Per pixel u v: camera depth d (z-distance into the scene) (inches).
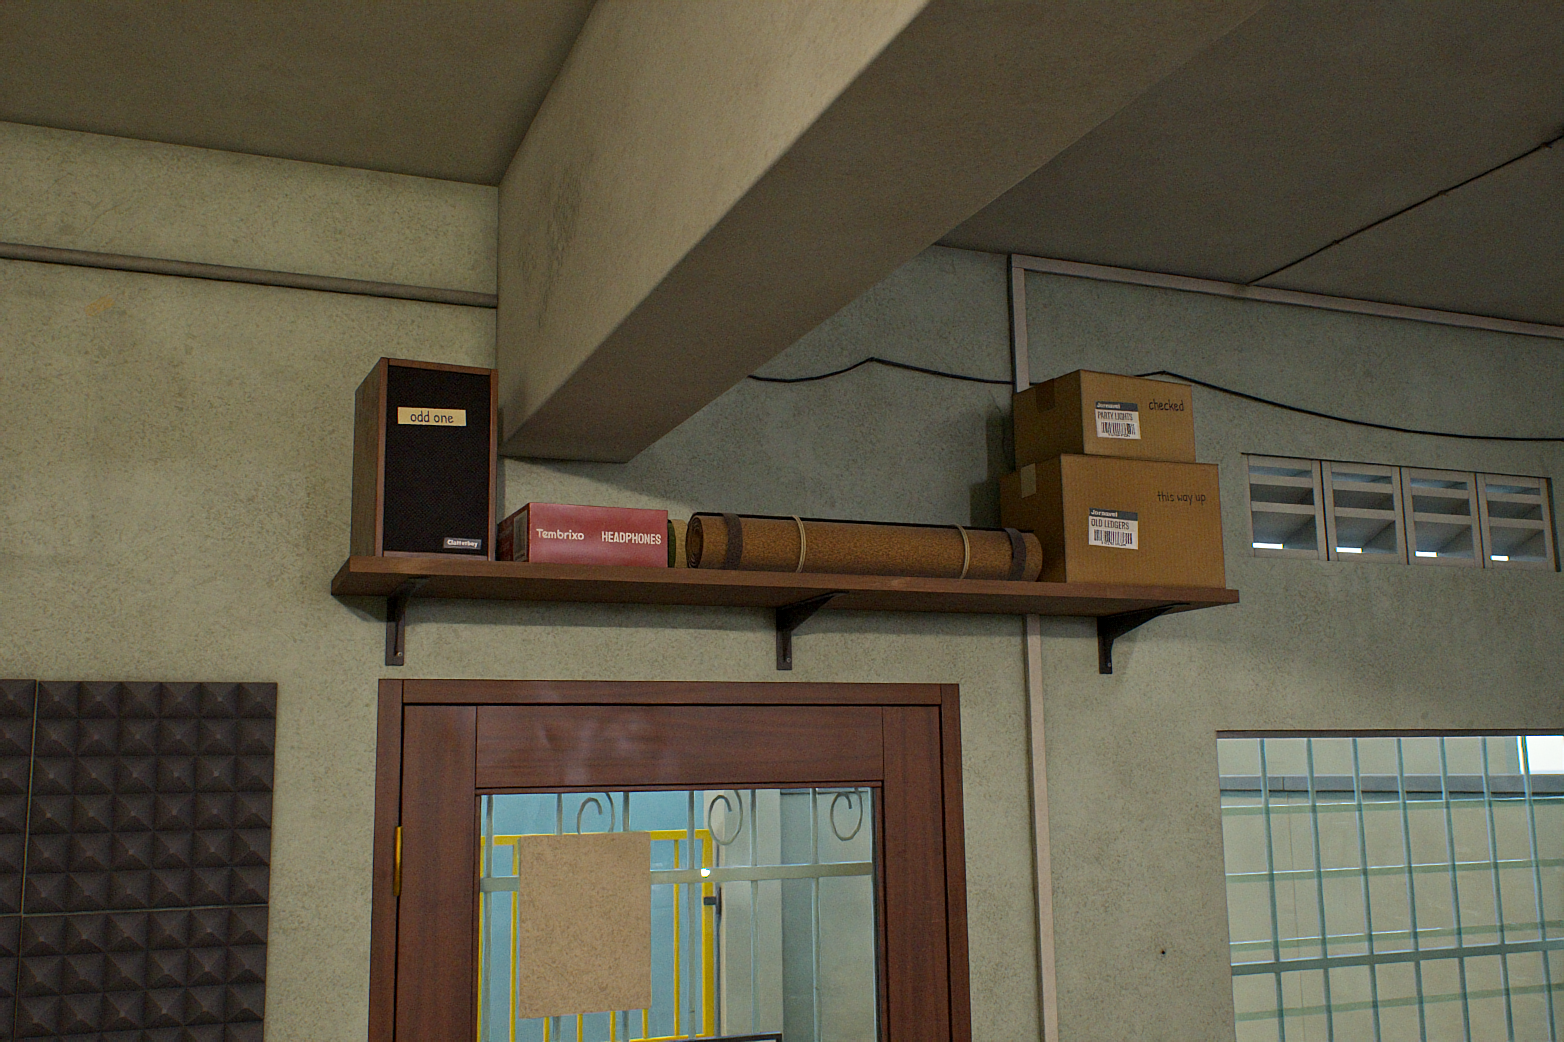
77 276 80.69
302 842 80.40
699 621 91.02
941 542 86.97
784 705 94.16
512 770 85.37
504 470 87.92
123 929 75.20
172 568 80.14
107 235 81.61
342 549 83.67
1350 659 109.78
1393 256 105.49
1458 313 118.81
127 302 81.45
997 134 44.42
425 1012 81.47
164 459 80.87
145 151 83.09
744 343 65.69
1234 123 83.18
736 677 91.35
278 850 79.88
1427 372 117.34
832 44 42.14
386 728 83.02
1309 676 108.08
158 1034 75.60
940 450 99.41
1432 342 118.06
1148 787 101.35
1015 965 95.39
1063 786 98.84
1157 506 93.34
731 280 57.24
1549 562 119.60
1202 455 107.63
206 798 78.16
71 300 80.38
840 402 97.13
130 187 82.47
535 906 85.29
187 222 83.33
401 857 81.93
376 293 86.06
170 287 82.43
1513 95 80.22
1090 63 40.02
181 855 77.01
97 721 76.96
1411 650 112.13
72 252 79.98
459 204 89.50
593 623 88.48
